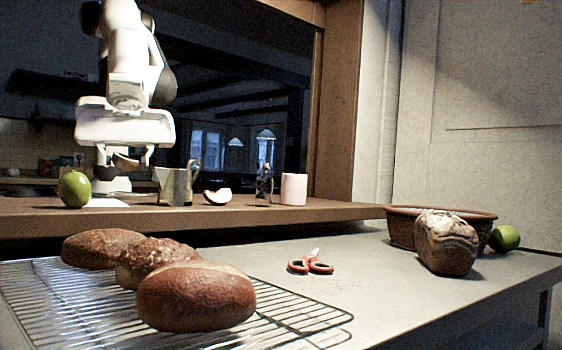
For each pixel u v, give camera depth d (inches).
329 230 45.42
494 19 45.86
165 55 153.16
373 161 54.16
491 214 36.11
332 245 35.59
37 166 123.74
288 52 190.39
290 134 200.65
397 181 54.97
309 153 55.70
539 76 42.35
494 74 45.78
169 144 33.60
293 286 21.80
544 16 42.10
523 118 43.44
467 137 48.25
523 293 26.26
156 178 129.46
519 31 43.88
